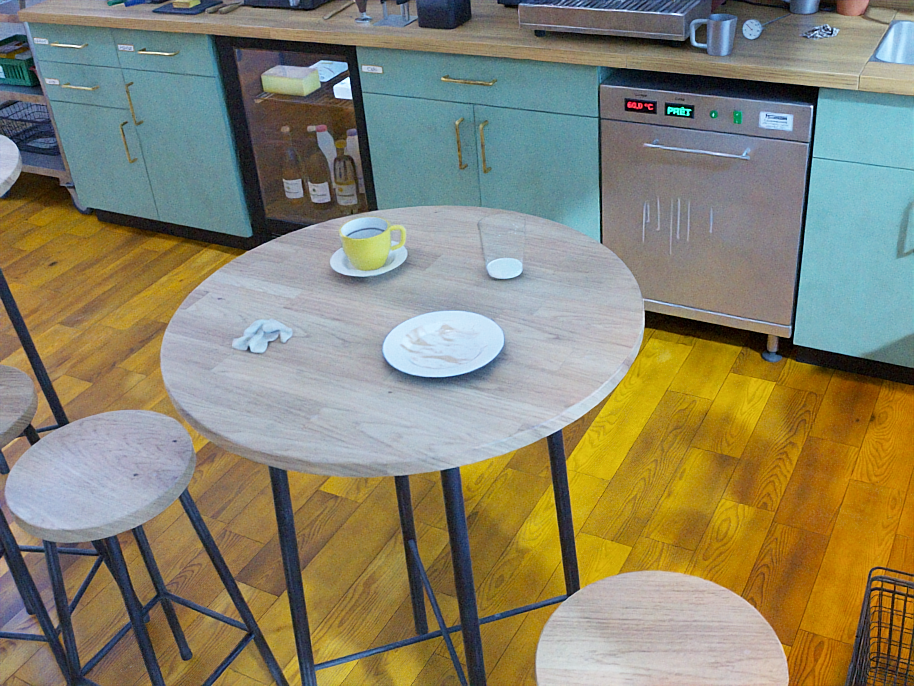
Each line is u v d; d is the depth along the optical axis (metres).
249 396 1.398
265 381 1.425
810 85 2.543
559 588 2.400
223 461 2.907
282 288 1.644
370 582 2.467
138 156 3.932
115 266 3.990
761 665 1.294
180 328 1.566
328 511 2.694
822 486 2.612
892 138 2.540
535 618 2.330
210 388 1.422
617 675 1.301
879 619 2.086
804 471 2.666
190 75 3.584
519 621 2.327
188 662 2.302
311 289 1.633
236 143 3.700
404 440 1.288
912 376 2.917
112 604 2.472
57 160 4.457
